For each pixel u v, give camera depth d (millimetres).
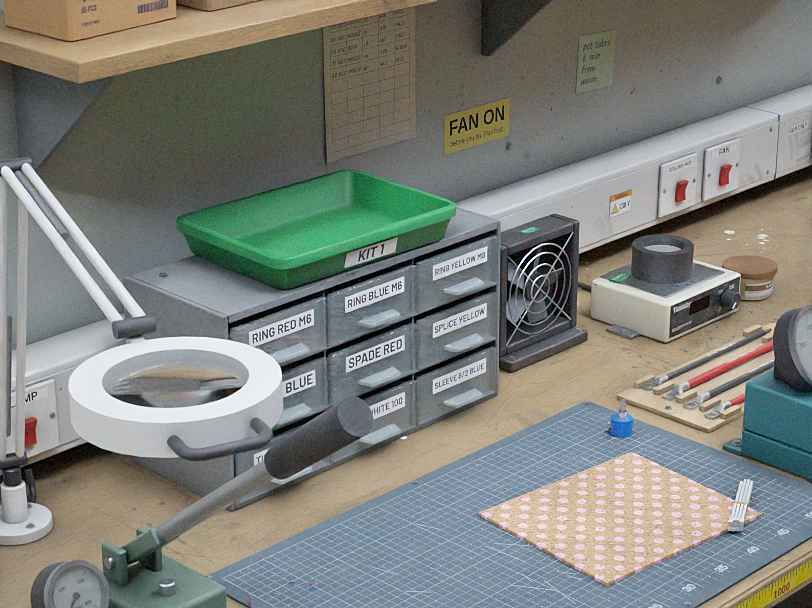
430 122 2343
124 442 1299
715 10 2706
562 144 2538
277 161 2177
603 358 2276
